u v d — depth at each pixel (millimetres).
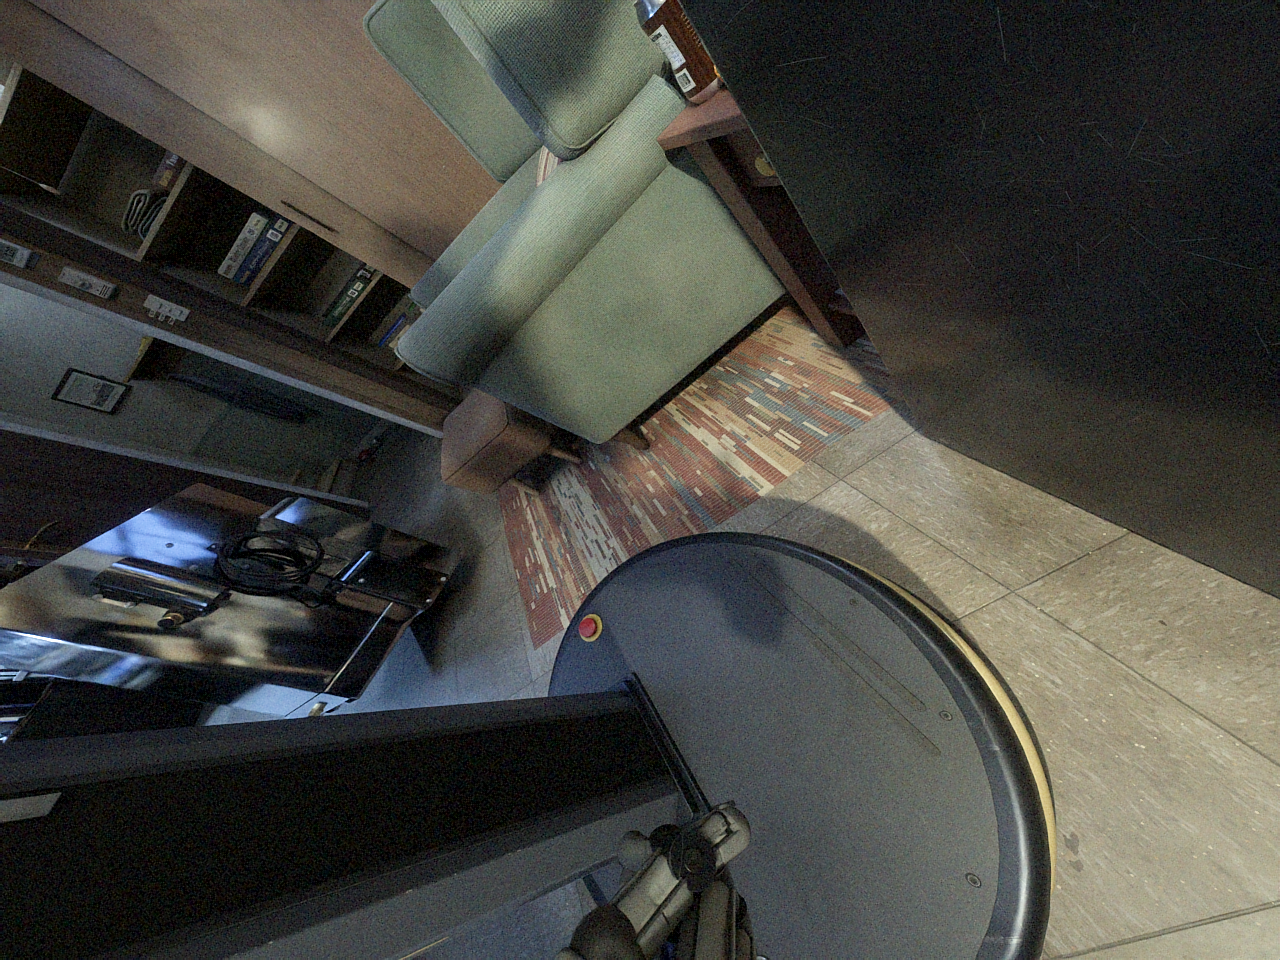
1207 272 165
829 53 184
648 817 365
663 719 463
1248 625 402
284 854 217
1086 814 406
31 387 2573
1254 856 345
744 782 384
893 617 376
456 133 994
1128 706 422
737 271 787
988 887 269
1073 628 473
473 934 745
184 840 202
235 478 2228
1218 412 226
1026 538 538
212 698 1096
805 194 287
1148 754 401
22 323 2352
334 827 237
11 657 921
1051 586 501
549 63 503
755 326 1101
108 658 865
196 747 235
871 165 226
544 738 368
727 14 200
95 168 1734
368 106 1400
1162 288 183
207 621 924
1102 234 179
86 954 163
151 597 861
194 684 988
